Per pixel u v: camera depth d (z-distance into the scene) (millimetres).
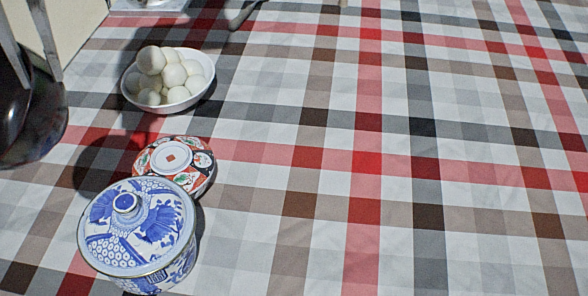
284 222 611
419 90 797
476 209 618
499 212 613
